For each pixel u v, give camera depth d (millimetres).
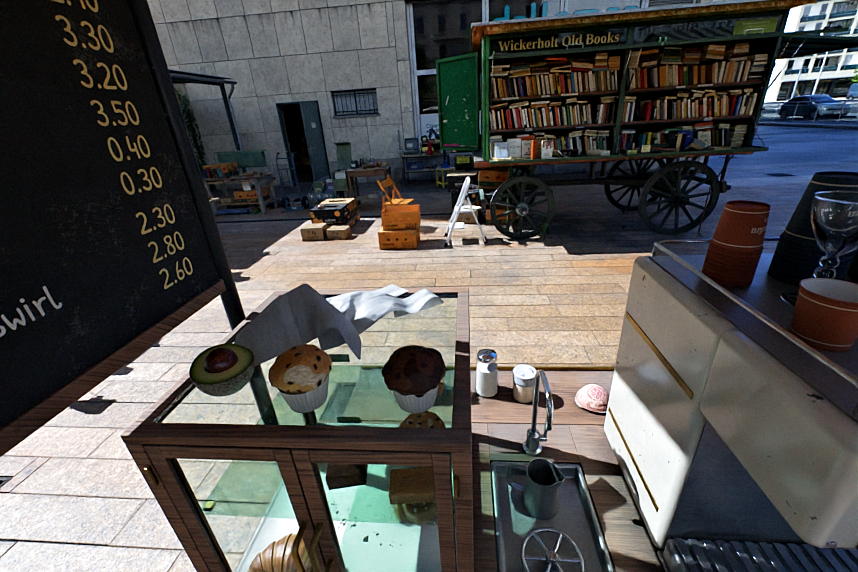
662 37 3944
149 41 506
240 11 8852
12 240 354
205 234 618
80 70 419
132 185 482
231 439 420
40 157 378
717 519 573
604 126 4373
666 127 4585
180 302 558
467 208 4911
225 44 9172
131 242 479
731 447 432
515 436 890
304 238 5578
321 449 418
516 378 967
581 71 4215
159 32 9181
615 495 742
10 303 351
